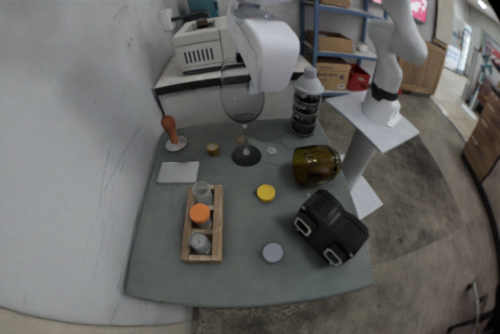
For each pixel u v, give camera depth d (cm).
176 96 55.6
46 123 20.0
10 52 12.3
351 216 23.1
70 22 21.0
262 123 52.9
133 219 41.0
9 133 14.4
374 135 54.4
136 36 43.8
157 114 58.3
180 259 33.8
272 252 30.6
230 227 36.1
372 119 58.5
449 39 64.2
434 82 118.4
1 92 12.5
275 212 36.2
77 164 26.1
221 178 43.7
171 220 39.3
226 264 31.8
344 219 23.4
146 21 49.1
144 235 38.0
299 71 46.2
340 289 24.4
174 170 46.6
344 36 117.0
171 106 58.4
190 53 48.2
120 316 29.5
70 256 22.1
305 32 135.4
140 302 37.5
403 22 26.3
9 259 12.6
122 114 39.2
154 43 56.0
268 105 56.1
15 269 13.0
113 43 34.1
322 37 113.3
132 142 43.2
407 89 141.9
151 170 52.3
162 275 32.3
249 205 38.3
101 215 30.7
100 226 30.0
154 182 46.5
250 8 22.0
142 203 45.8
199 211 32.9
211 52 47.8
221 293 28.8
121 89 38.6
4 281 11.0
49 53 18.7
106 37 31.4
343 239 21.5
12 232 13.9
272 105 55.9
